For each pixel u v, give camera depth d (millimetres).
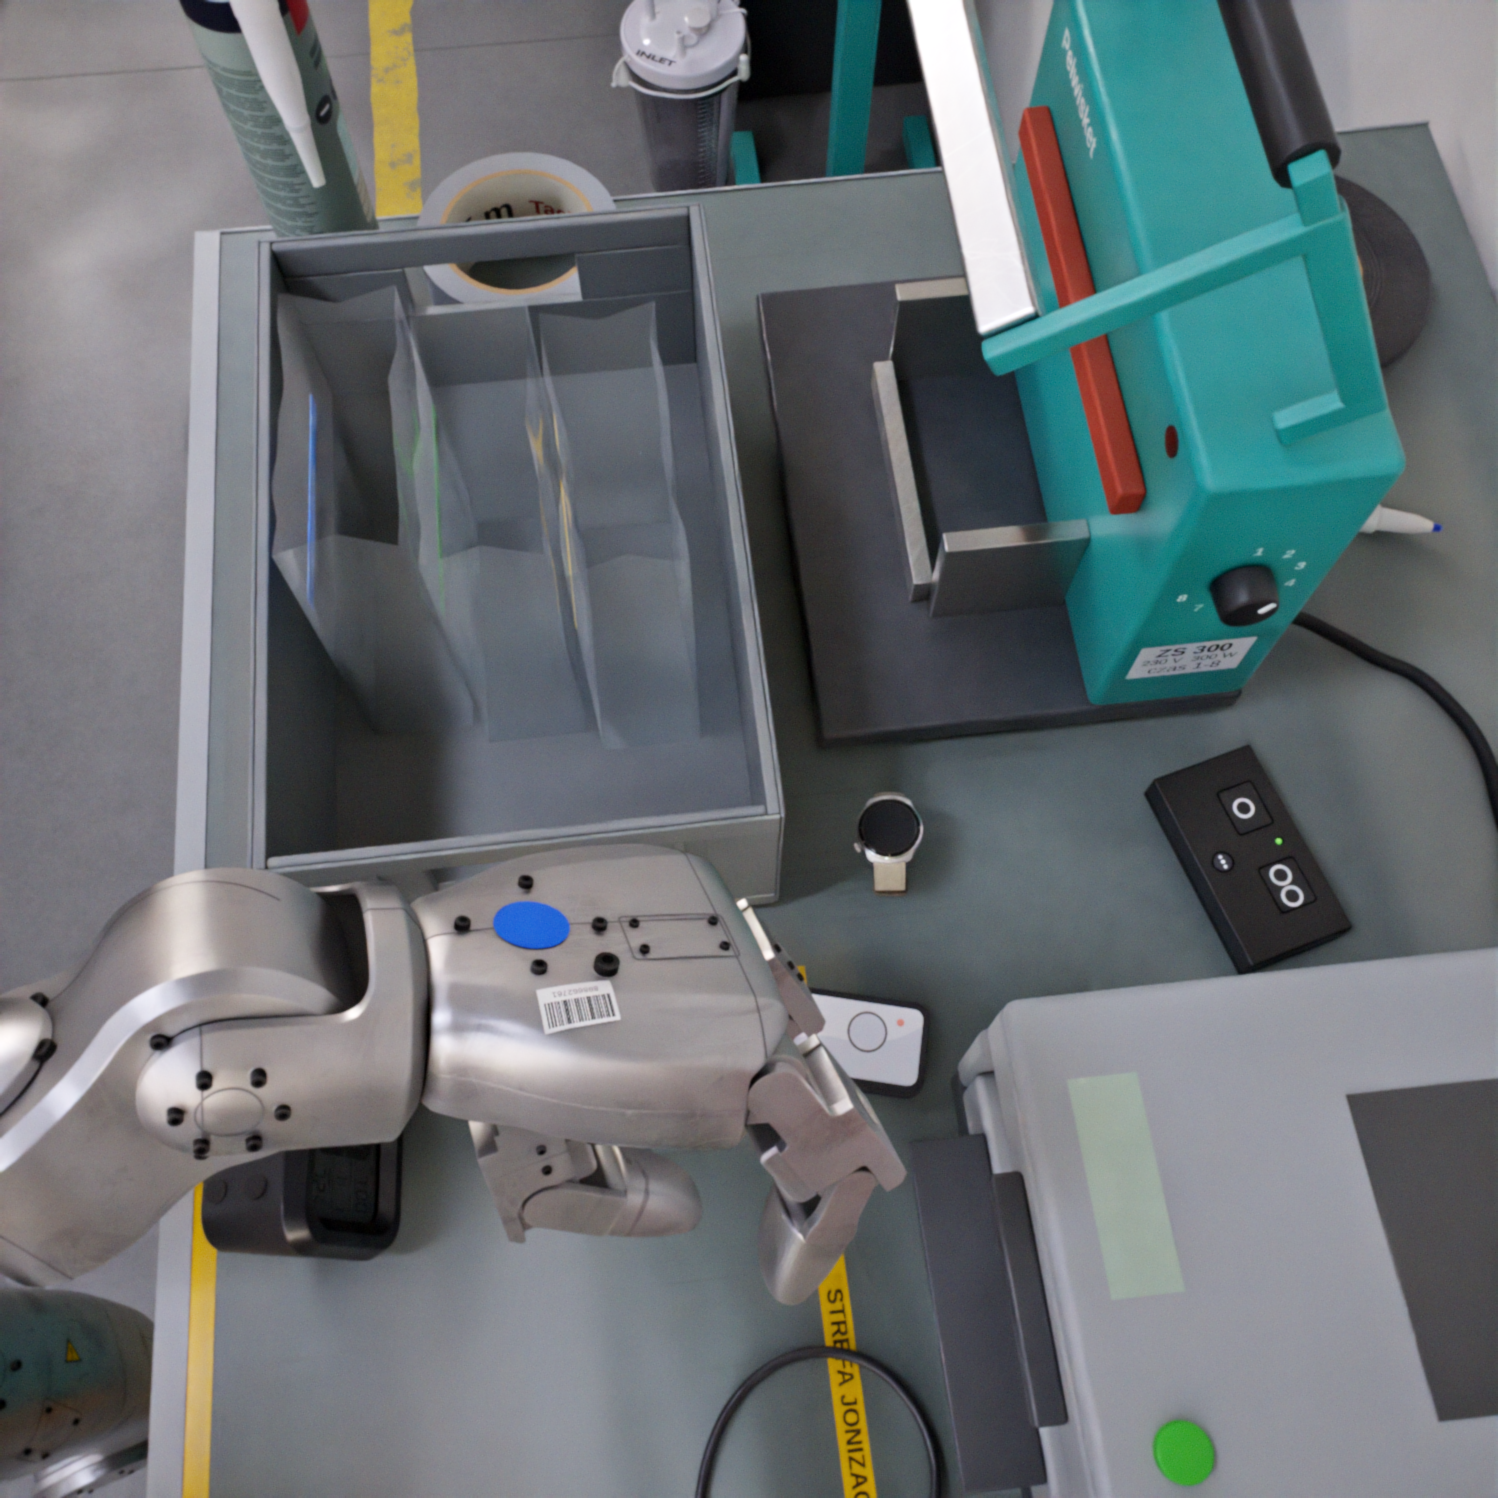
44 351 1845
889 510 732
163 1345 603
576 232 682
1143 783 699
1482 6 832
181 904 325
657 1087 331
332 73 2026
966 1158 564
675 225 685
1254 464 520
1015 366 459
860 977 662
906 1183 628
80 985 328
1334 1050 508
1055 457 698
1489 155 838
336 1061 316
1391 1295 478
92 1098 309
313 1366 600
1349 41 980
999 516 731
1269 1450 460
